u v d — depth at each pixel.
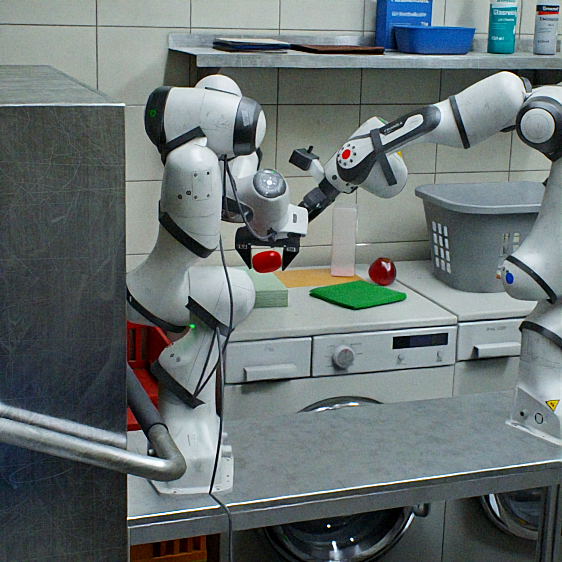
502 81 2.259
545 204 2.294
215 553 2.712
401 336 2.692
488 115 2.275
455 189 3.173
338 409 2.482
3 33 2.807
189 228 1.955
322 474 2.142
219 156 2.153
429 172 3.291
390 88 3.188
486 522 2.935
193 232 1.960
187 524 1.986
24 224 1.242
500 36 3.094
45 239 1.254
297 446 2.271
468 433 2.366
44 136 1.227
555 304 2.382
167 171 1.933
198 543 2.658
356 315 2.717
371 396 2.709
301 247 3.211
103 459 1.299
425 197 3.007
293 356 2.610
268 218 2.348
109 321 1.301
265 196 2.290
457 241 2.929
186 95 1.960
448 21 3.199
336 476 2.135
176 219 1.951
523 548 2.995
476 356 2.801
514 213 2.885
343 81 3.136
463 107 2.296
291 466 2.174
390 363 2.700
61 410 1.307
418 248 3.337
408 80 3.200
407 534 2.837
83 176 1.252
